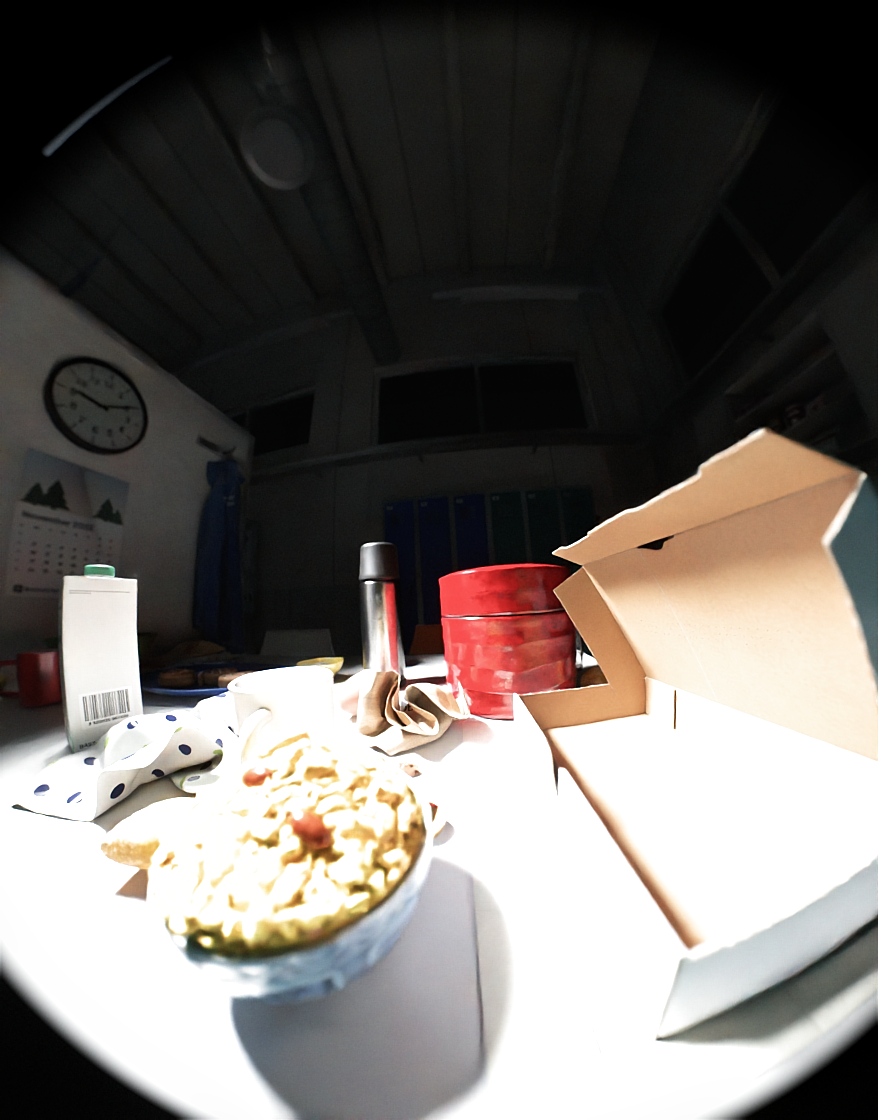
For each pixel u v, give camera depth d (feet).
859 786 0.243
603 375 8.985
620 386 8.906
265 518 9.509
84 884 0.210
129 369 2.018
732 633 0.456
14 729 0.549
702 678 0.610
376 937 0.182
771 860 0.256
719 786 0.452
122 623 0.715
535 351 9.285
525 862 0.381
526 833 0.450
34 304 0.990
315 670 0.767
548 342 9.250
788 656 0.349
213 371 10.531
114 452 1.964
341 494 9.323
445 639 1.228
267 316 10.563
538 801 0.542
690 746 0.631
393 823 0.272
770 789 0.391
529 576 1.037
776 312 3.019
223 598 3.413
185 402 2.837
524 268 9.677
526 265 9.688
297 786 0.269
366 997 0.180
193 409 2.981
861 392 1.976
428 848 0.284
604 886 0.255
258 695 0.520
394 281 10.097
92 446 1.734
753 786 0.417
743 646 0.441
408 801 0.333
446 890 0.337
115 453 1.995
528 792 0.578
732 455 0.246
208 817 0.226
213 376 10.494
